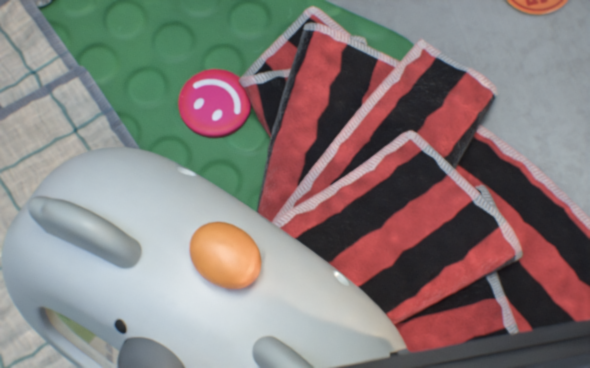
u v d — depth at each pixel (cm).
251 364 39.6
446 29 74.2
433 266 66.7
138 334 40.2
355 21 74.0
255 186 71.3
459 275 67.1
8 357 68.3
